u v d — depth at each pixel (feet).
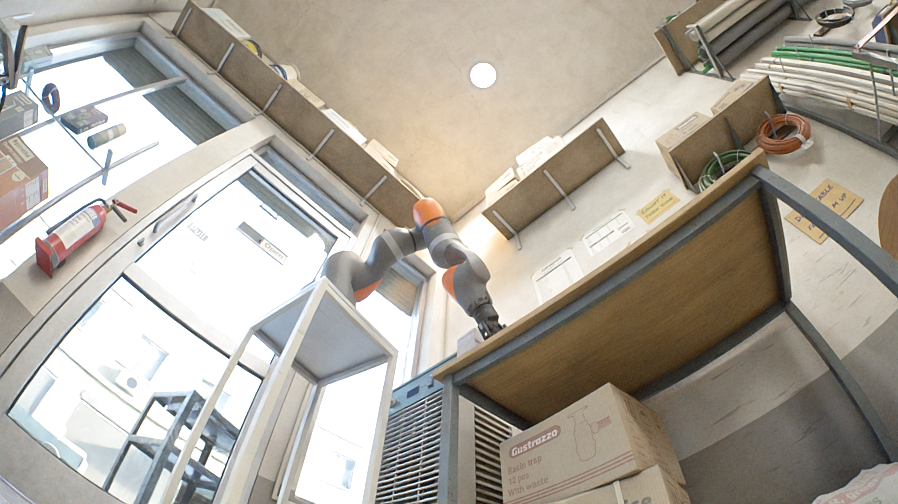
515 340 2.951
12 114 1.469
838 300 2.270
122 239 3.192
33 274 1.981
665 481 1.659
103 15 3.874
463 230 11.117
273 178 6.389
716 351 3.047
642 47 8.604
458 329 7.629
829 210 1.324
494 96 9.899
